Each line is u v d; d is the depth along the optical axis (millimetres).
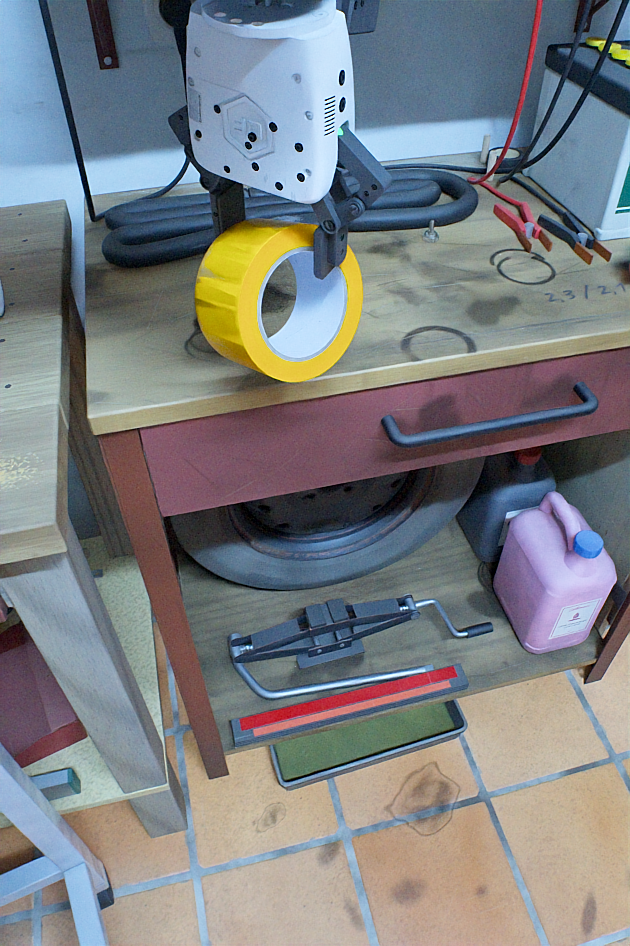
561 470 1451
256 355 490
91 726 856
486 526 1388
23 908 1100
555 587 1161
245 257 469
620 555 1291
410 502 1315
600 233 821
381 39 910
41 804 830
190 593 1421
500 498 1318
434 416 729
